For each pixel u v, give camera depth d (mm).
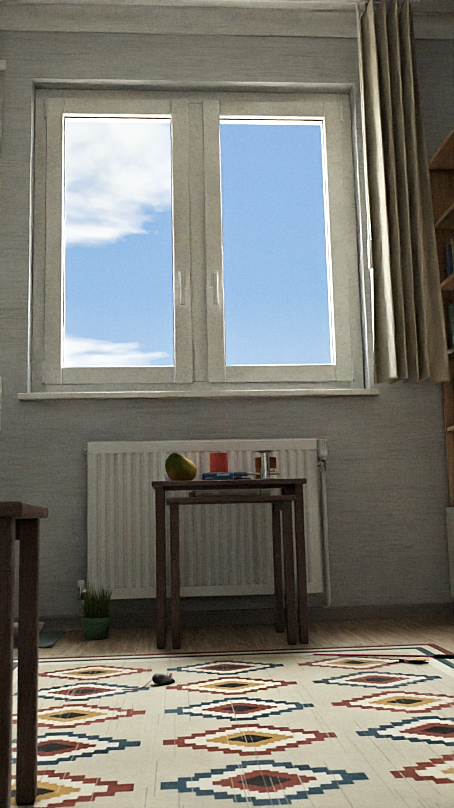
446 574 3124
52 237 3279
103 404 3129
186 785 1190
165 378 3224
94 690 1881
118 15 3340
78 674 2085
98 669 2149
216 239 3328
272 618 3043
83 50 3348
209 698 1766
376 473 3165
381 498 3151
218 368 3246
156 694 1821
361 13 3385
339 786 1169
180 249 3311
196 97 3438
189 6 3330
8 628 881
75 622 2989
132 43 3369
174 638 2488
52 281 3252
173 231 3320
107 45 3359
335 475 3152
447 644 2452
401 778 1197
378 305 3130
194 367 3259
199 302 3302
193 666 2159
